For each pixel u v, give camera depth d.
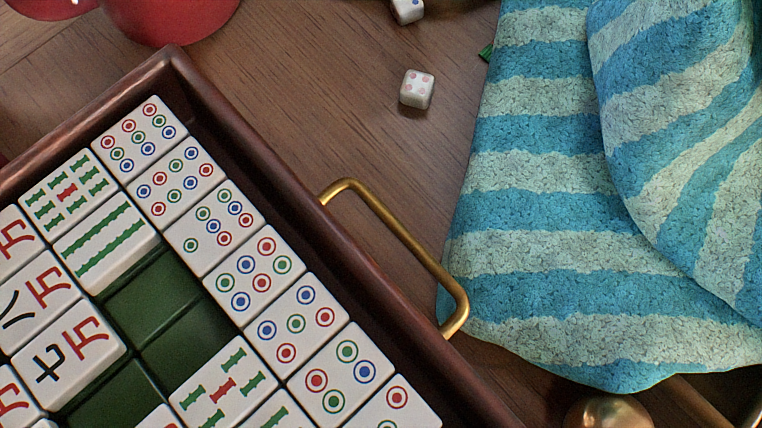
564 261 0.430
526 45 0.490
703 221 0.424
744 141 0.421
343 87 0.510
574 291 0.421
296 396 0.372
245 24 0.528
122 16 0.492
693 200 0.426
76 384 0.375
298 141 0.495
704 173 0.425
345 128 0.499
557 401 0.436
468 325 0.434
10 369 0.377
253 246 0.399
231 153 0.479
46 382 0.373
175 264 0.416
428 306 0.456
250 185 0.475
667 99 0.385
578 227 0.441
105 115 0.428
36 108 0.504
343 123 0.500
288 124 0.500
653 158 0.406
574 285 0.423
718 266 0.415
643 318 0.411
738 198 0.430
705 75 0.372
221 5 0.510
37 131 0.498
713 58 0.366
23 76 0.513
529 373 0.441
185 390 0.372
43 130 0.498
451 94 0.508
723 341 0.415
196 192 0.410
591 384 0.411
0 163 0.432
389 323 0.419
